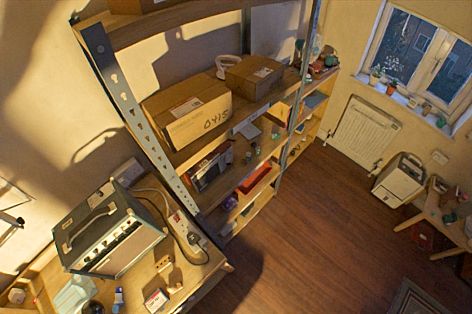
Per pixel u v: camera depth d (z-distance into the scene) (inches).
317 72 50.99
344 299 50.01
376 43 51.09
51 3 10.50
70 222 18.22
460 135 40.85
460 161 44.32
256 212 64.13
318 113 74.31
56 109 17.34
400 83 54.09
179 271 26.19
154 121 19.08
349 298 50.03
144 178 35.77
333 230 64.05
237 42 34.72
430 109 45.50
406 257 55.91
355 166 80.26
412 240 59.43
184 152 21.78
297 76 31.78
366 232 62.92
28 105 14.07
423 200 63.82
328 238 62.43
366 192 72.65
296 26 44.77
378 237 61.46
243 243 61.93
